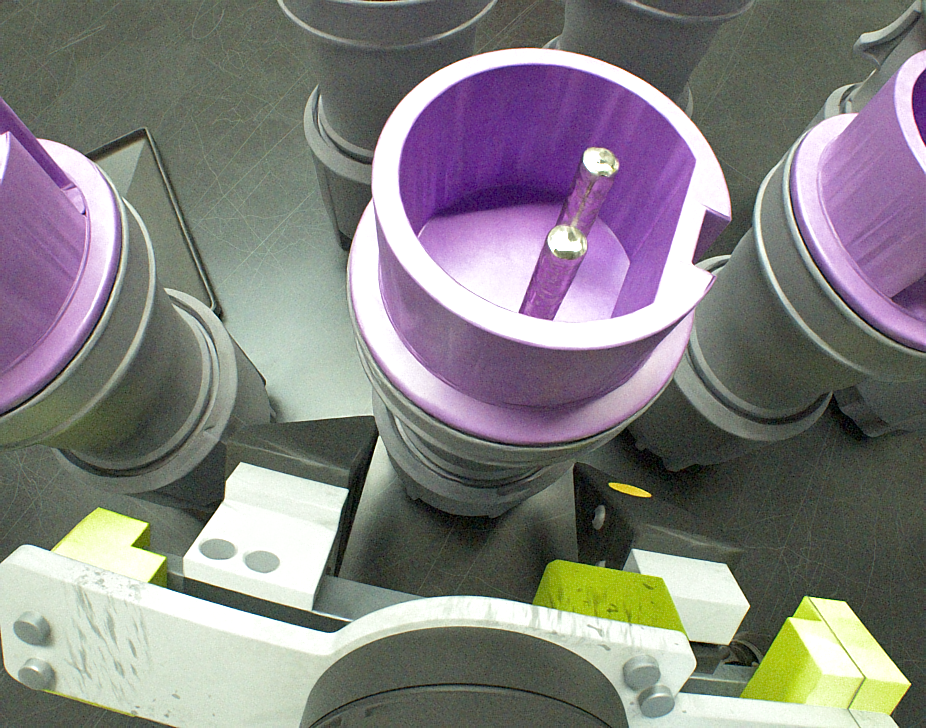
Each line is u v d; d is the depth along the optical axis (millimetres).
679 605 108
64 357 86
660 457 229
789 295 113
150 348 116
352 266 93
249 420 173
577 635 83
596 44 167
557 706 72
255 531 103
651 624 90
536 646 81
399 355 89
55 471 210
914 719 198
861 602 213
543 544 215
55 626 86
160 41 289
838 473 232
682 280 69
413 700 70
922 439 240
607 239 105
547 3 315
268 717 90
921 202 83
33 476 208
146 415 126
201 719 91
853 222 97
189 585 93
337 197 199
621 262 104
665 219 83
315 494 113
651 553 120
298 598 93
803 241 105
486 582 209
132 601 84
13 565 83
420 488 165
